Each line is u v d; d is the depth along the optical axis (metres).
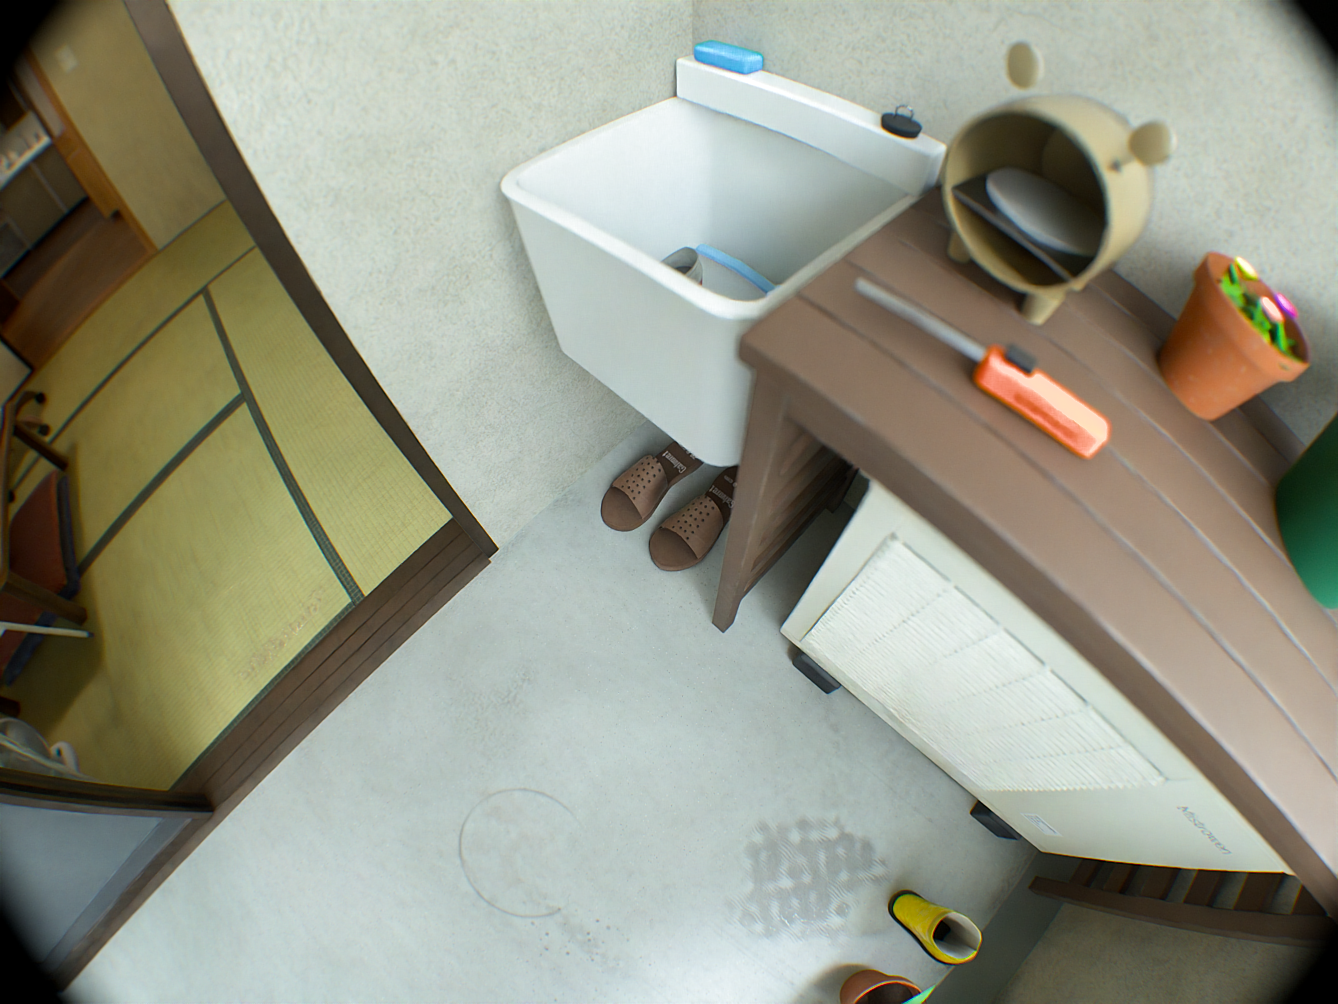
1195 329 0.289
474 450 0.836
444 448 0.778
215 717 0.891
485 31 0.394
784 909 0.763
